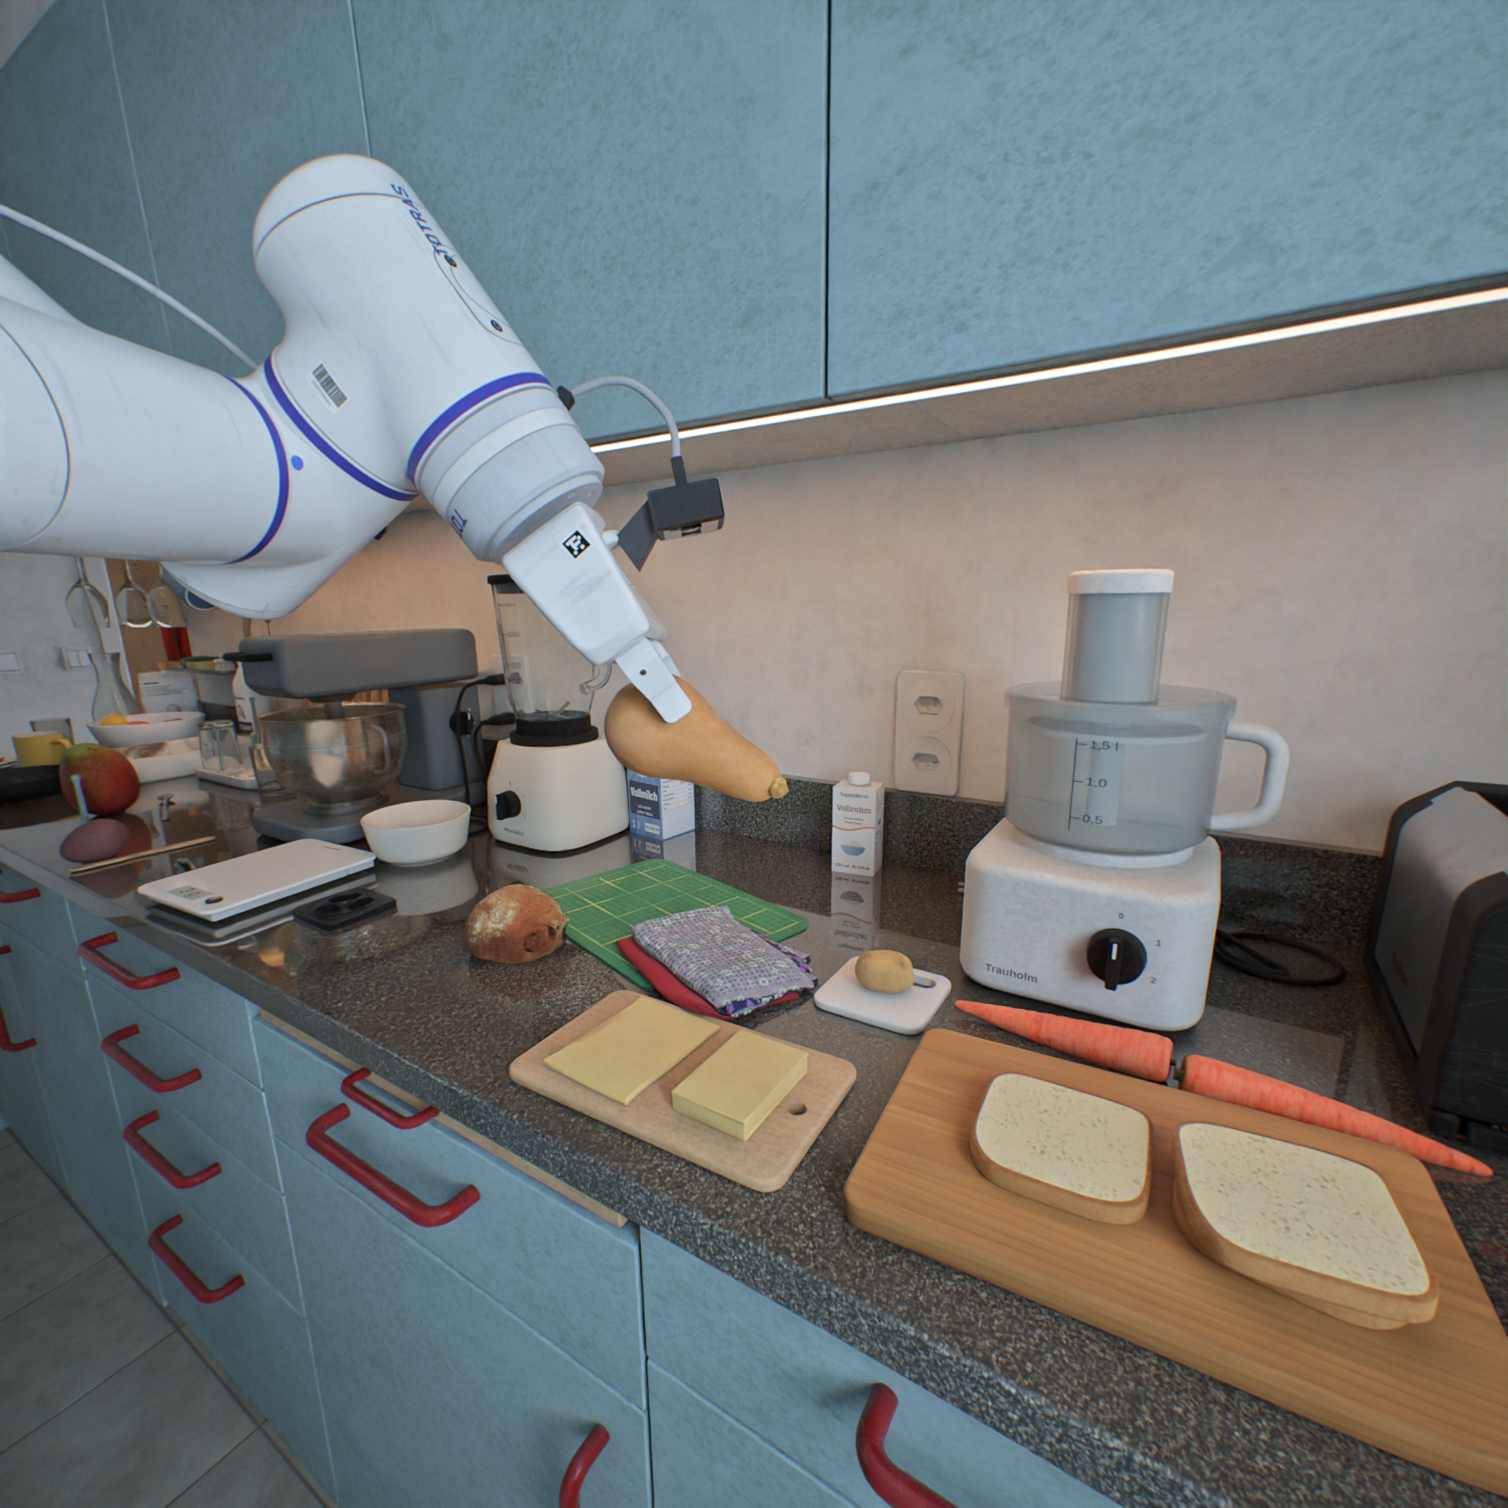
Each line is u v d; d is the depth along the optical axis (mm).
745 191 577
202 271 1019
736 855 1039
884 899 877
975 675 902
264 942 790
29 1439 1166
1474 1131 460
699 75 577
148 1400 1218
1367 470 669
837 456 935
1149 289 450
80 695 2834
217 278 1003
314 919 829
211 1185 986
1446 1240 384
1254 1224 365
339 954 760
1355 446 670
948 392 623
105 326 1207
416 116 747
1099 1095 497
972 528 867
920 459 883
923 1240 395
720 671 1108
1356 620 694
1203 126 422
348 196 367
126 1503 1080
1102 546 797
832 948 756
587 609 354
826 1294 383
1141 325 456
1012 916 628
